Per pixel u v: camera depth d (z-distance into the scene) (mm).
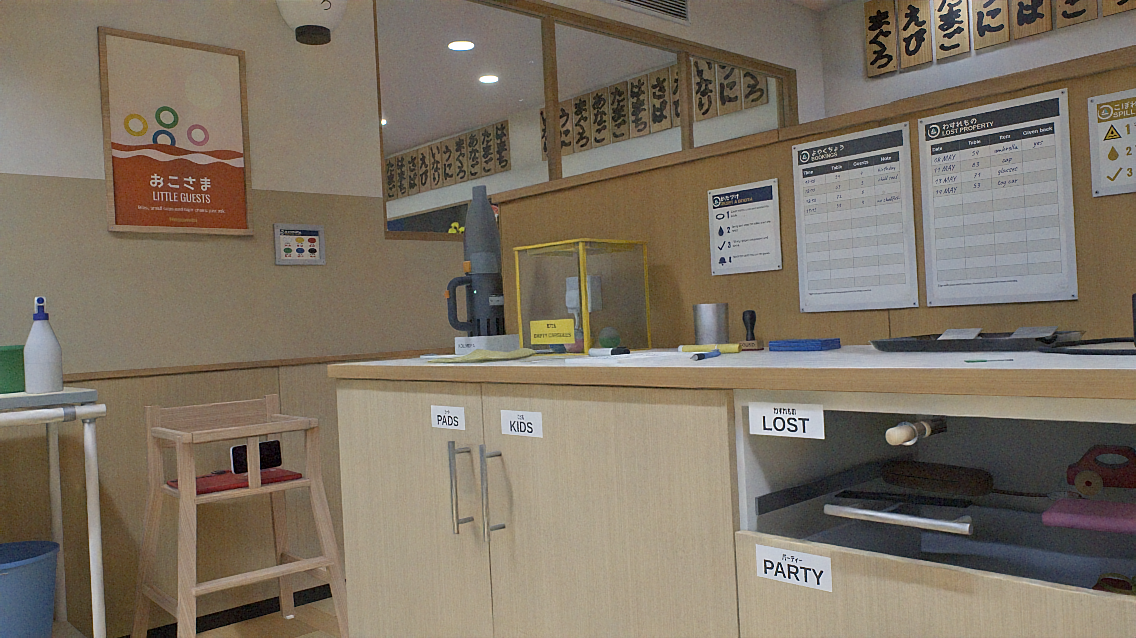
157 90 2847
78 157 2690
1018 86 1381
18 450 2542
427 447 1731
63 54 2672
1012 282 1407
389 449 1838
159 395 2806
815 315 1679
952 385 943
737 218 1798
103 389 2697
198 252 2921
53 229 2637
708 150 1835
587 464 1394
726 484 1193
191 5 2933
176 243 2874
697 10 4724
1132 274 1288
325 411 3185
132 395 2752
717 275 1847
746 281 1793
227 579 2433
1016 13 4665
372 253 3356
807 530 1288
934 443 1501
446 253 3584
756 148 1764
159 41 2843
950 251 1479
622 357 1463
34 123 2614
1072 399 890
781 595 1134
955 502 1168
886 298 1566
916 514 1451
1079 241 1338
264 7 3103
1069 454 1346
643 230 1997
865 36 5321
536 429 1483
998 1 4730
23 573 2182
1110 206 1306
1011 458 1409
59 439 2613
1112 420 864
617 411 1341
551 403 1453
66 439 2625
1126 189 1286
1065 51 4515
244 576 2455
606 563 1371
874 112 1560
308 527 3126
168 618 2800
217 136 2972
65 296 2653
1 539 2506
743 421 1195
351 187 3306
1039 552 1321
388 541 1855
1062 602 886
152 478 2630
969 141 1449
